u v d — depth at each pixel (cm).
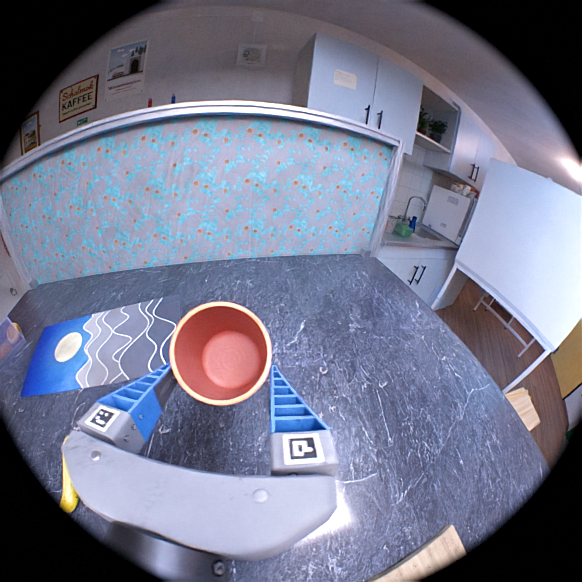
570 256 37.5
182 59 57.6
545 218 49.3
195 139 48.6
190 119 43.8
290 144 58.3
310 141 59.1
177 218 62.6
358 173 70.9
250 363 22.5
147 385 11.3
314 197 73.2
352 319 57.8
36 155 21.9
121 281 59.9
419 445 28.1
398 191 153.5
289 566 11.0
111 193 47.6
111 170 43.2
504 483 14.5
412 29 40.1
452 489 18.6
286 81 84.5
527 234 63.3
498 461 19.6
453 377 41.3
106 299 51.2
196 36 48.8
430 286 157.4
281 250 83.8
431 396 37.3
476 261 103.2
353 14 42.6
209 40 53.6
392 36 54.3
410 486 21.4
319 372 42.7
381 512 18.3
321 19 52.9
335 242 88.9
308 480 5.8
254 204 68.7
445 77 76.6
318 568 10.7
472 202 117.5
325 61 60.4
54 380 24.6
